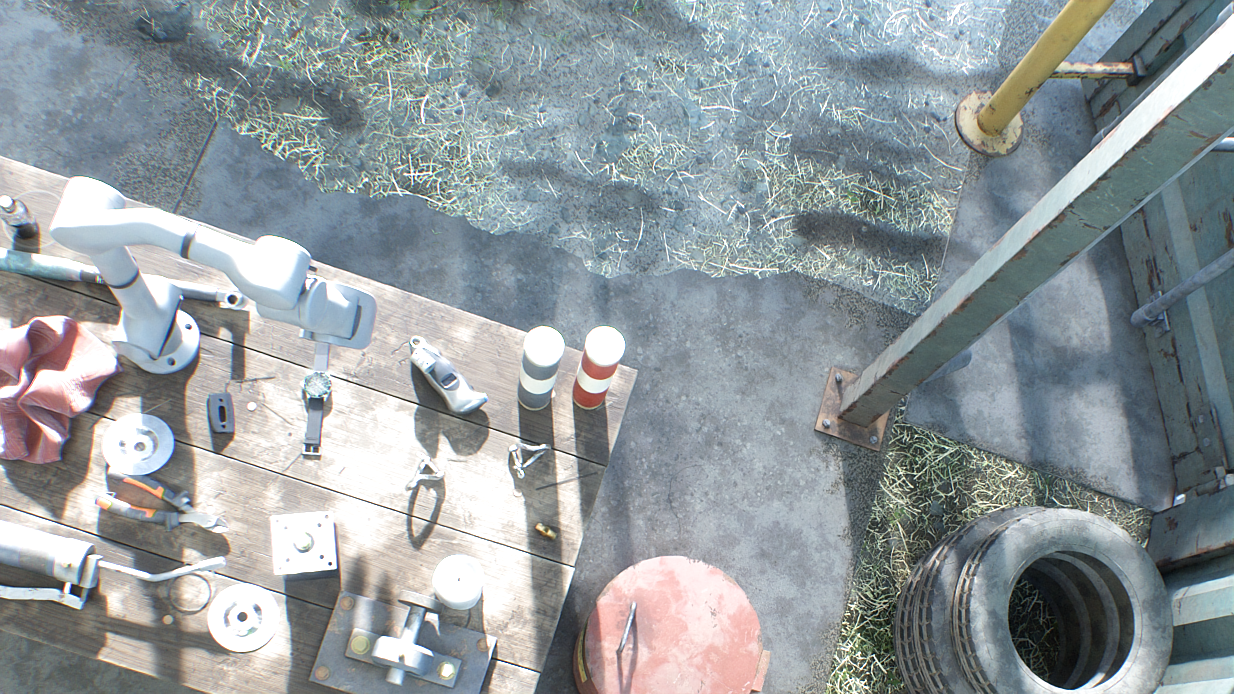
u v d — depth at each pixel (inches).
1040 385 123.95
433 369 73.62
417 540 72.48
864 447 117.59
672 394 113.86
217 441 70.64
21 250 69.75
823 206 121.95
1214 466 117.37
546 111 116.49
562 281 113.32
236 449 70.83
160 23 108.57
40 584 66.60
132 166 105.27
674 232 117.09
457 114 114.13
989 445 121.13
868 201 123.36
